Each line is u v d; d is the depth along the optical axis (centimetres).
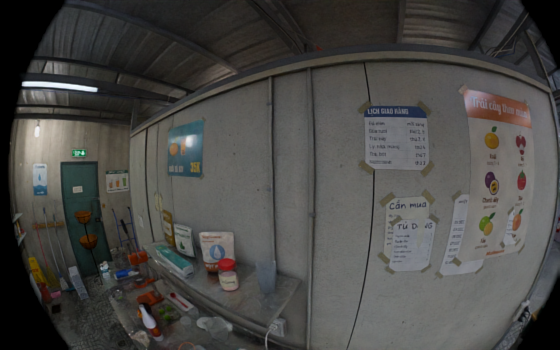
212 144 79.2
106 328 60.9
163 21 68.7
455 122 39.8
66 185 117.2
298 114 61.6
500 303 22.3
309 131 58.6
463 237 38.5
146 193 115.8
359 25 98.2
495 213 32.4
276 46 130.5
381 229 51.2
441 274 41.0
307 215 61.3
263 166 67.8
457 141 39.9
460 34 67.6
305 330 62.8
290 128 62.9
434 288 41.7
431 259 43.5
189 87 183.8
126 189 238.4
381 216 51.3
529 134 21.9
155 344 45.5
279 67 61.9
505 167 30.3
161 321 66.8
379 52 46.8
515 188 27.5
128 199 241.4
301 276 62.9
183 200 91.4
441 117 41.9
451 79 38.5
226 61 145.0
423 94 43.9
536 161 20.1
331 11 86.9
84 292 84.7
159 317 69.6
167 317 71.1
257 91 68.4
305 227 61.7
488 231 33.4
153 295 88.3
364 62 51.4
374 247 52.1
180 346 52.4
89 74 75.3
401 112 47.4
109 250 184.1
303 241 62.2
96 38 44.6
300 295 63.3
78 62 47.7
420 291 44.0
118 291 70.7
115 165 216.7
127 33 62.6
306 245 61.7
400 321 45.9
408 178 47.7
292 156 62.9
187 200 89.5
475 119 35.8
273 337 70.7
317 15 92.1
